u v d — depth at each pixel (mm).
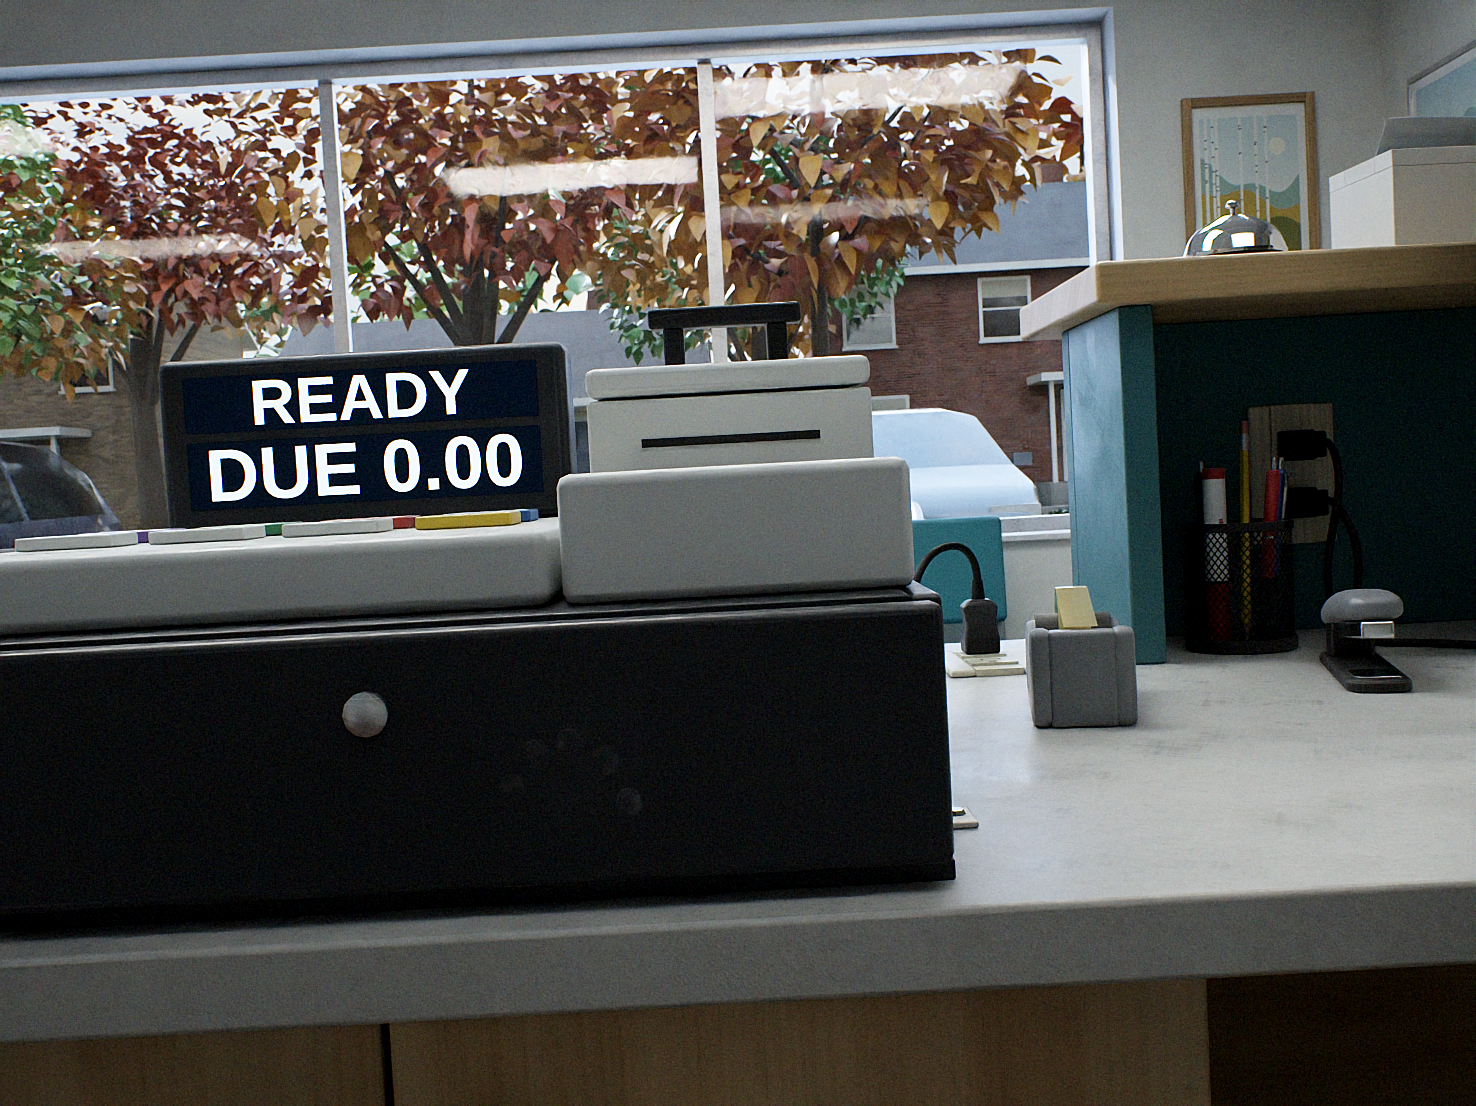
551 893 534
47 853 515
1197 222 3881
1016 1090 534
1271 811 611
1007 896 510
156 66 3926
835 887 533
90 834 515
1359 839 560
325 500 792
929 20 3895
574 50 3988
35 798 515
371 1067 532
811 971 501
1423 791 631
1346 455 1222
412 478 791
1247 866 531
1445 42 3528
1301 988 1224
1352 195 1189
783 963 501
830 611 513
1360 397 1220
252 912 534
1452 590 1228
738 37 3952
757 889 534
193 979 500
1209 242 1159
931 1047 533
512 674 513
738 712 514
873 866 519
